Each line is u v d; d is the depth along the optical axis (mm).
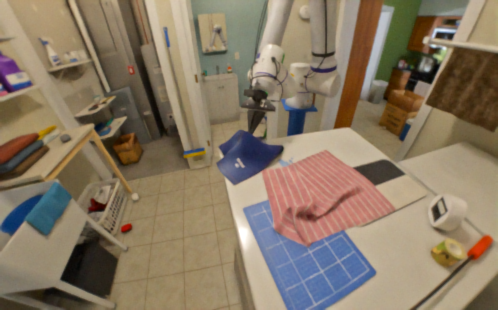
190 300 1025
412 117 2418
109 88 2057
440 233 358
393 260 328
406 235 369
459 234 347
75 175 1433
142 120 2499
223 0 2173
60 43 1328
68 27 1427
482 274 267
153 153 2443
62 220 740
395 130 2619
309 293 298
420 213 413
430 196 456
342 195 462
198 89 1722
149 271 1169
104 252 1088
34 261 547
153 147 2576
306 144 712
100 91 2010
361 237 383
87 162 1637
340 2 1329
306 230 402
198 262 1241
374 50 3351
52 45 1233
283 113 1992
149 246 1334
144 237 1399
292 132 1298
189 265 1221
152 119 2543
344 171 568
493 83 451
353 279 308
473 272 274
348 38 1493
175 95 1536
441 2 2346
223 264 1230
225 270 1193
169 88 1479
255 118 637
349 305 274
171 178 2004
